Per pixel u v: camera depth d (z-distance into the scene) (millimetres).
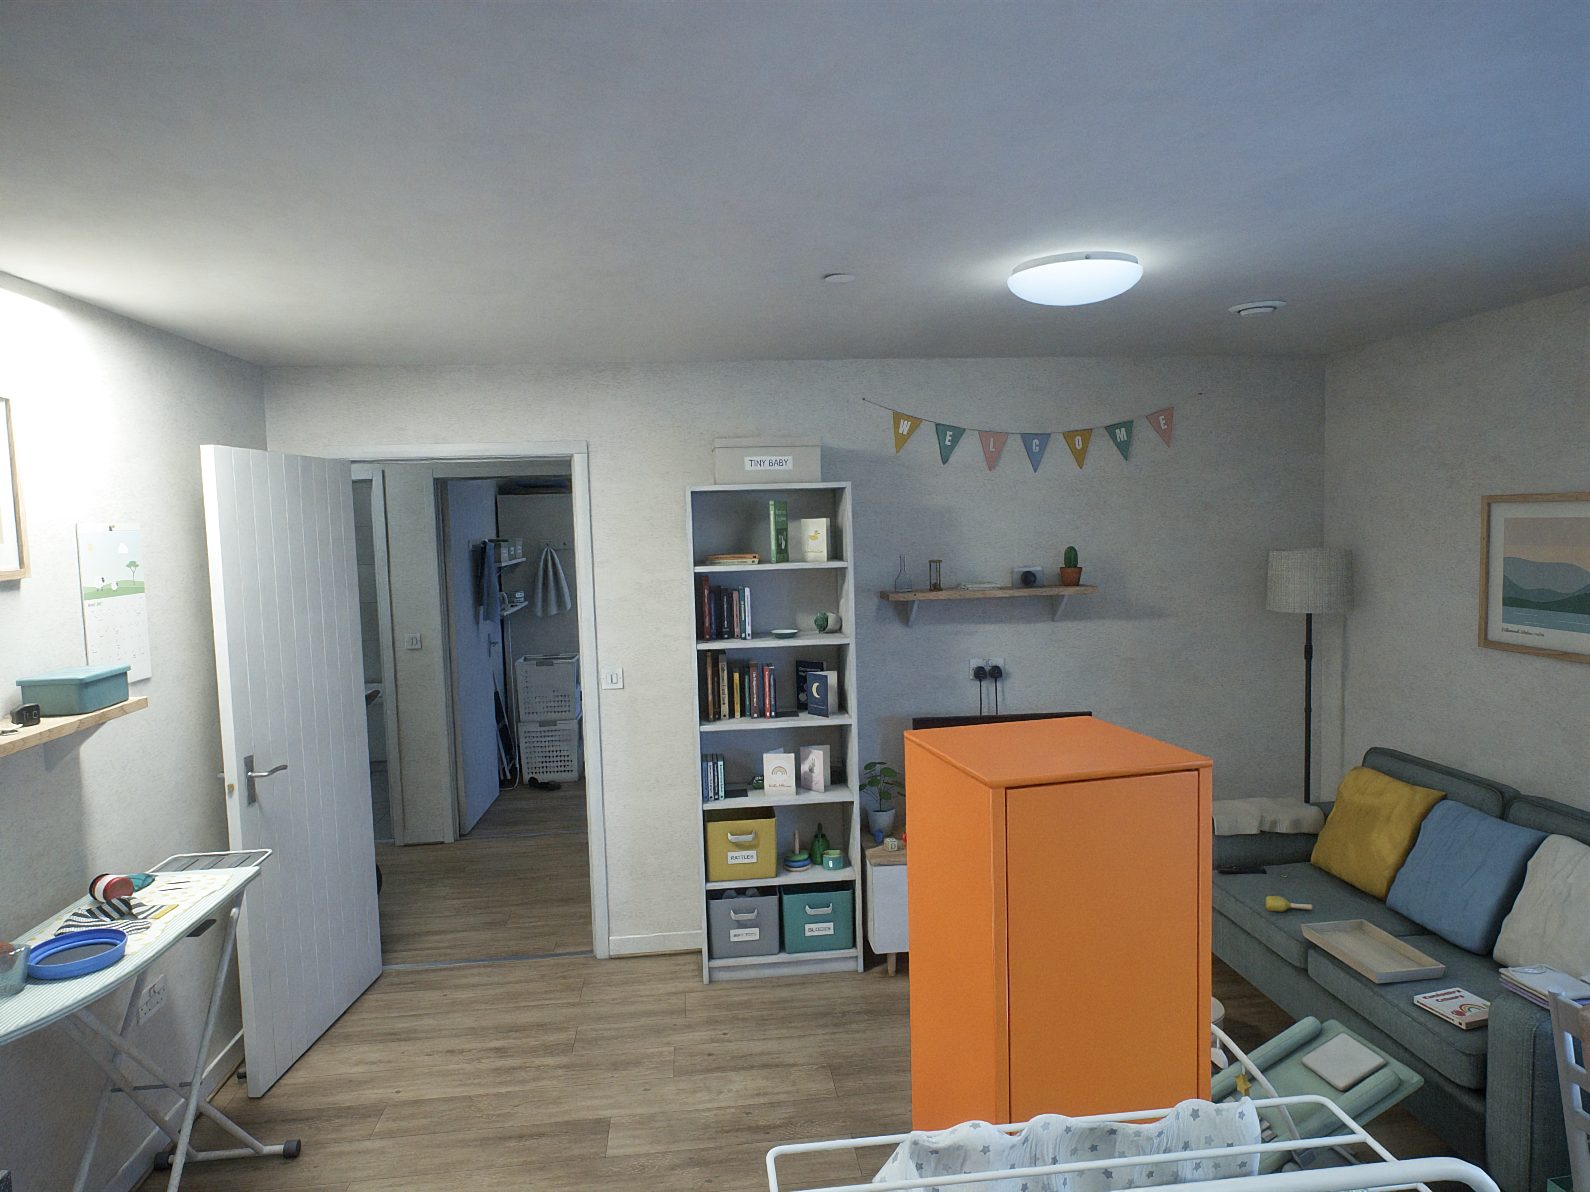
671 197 1977
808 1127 2952
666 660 4091
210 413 3406
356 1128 3011
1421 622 3803
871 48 1370
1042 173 1898
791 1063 3301
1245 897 3474
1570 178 2019
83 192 1852
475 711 6127
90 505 2699
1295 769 4434
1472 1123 2493
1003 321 3364
